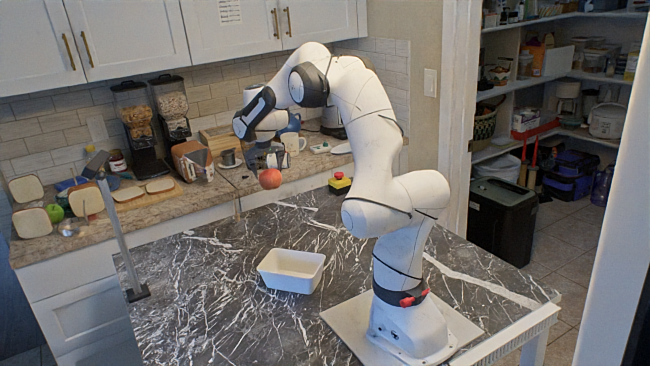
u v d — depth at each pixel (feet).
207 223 5.894
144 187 6.111
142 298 4.228
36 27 5.087
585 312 2.335
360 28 7.254
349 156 6.719
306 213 5.508
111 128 6.794
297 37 6.745
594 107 10.197
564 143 12.162
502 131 10.554
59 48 5.254
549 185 11.158
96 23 5.376
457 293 3.948
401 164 7.362
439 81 6.294
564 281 8.301
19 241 5.124
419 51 6.461
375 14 7.055
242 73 7.572
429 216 3.111
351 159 6.758
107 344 5.729
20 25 5.006
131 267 4.140
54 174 6.599
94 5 5.305
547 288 3.911
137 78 6.750
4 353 7.776
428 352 3.246
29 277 4.973
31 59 5.162
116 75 5.651
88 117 6.566
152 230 5.533
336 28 7.065
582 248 9.181
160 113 6.531
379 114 3.034
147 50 5.765
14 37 5.013
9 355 7.722
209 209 5.841
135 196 5.767
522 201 7.981
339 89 3.146
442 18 5.920
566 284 8.221
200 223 5.841
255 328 3.754
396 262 3.186
